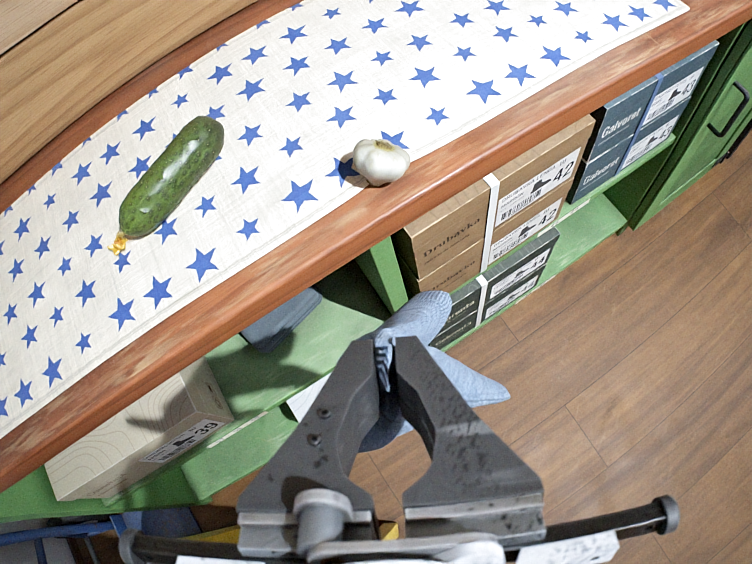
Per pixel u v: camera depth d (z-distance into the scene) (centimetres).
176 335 41.2
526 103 44.7
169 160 42.0
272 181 45.1
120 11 45.7
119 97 53.8
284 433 107.3
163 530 109.9
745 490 94.0
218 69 52.0
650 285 116.2
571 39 46.9
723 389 103.8
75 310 43.6
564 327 116.0
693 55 56.5
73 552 107.4
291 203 43.9
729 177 123.1
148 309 42.3
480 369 115.4
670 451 101.3
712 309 111.3
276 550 12.5
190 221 44.9
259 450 106.6
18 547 93.1
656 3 48.0
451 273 69.0
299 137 46.5
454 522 12.8
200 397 65.1
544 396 111.0
